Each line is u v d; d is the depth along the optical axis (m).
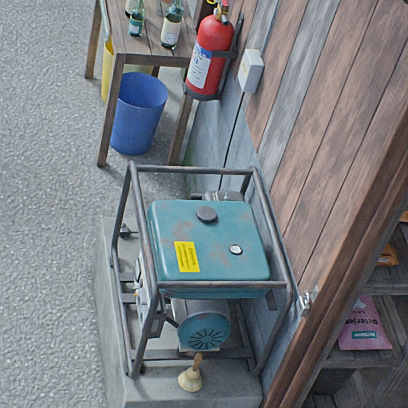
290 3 2.878
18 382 3.222
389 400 3.529
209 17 3.339
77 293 3.549
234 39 3.417
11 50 4.483
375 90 2.297
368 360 2.978
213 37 3.317
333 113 2.545
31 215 3.773
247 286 2.735
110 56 4.145
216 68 3.419
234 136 3.415
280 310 2.920
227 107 3.506
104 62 4.223
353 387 3.356
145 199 3.984
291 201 2.844
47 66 4.460
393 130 2.192
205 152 3.794
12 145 4.030
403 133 2.189
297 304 2.687
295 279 2.801
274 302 2.856
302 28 2.778
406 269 2.735
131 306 3.179
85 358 3.352
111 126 3.898
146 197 3.993
